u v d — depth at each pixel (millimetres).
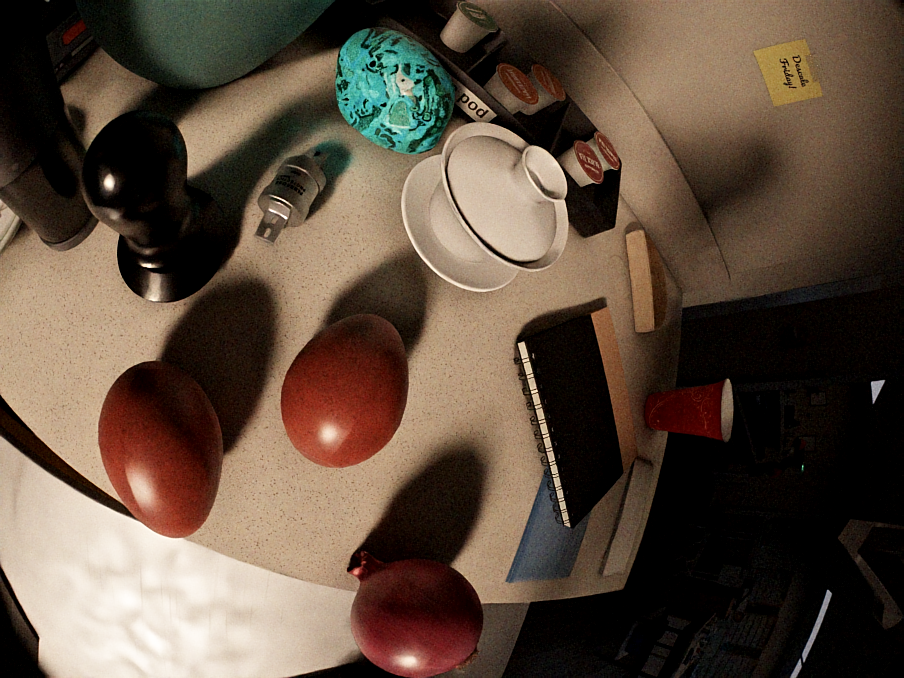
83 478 116
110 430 63
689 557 3095
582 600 1645
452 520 202
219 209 130
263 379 147
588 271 333
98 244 91
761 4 115
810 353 1081
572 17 240
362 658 205
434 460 201
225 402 133
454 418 214
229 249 141
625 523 330
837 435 2442
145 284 104
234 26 72
